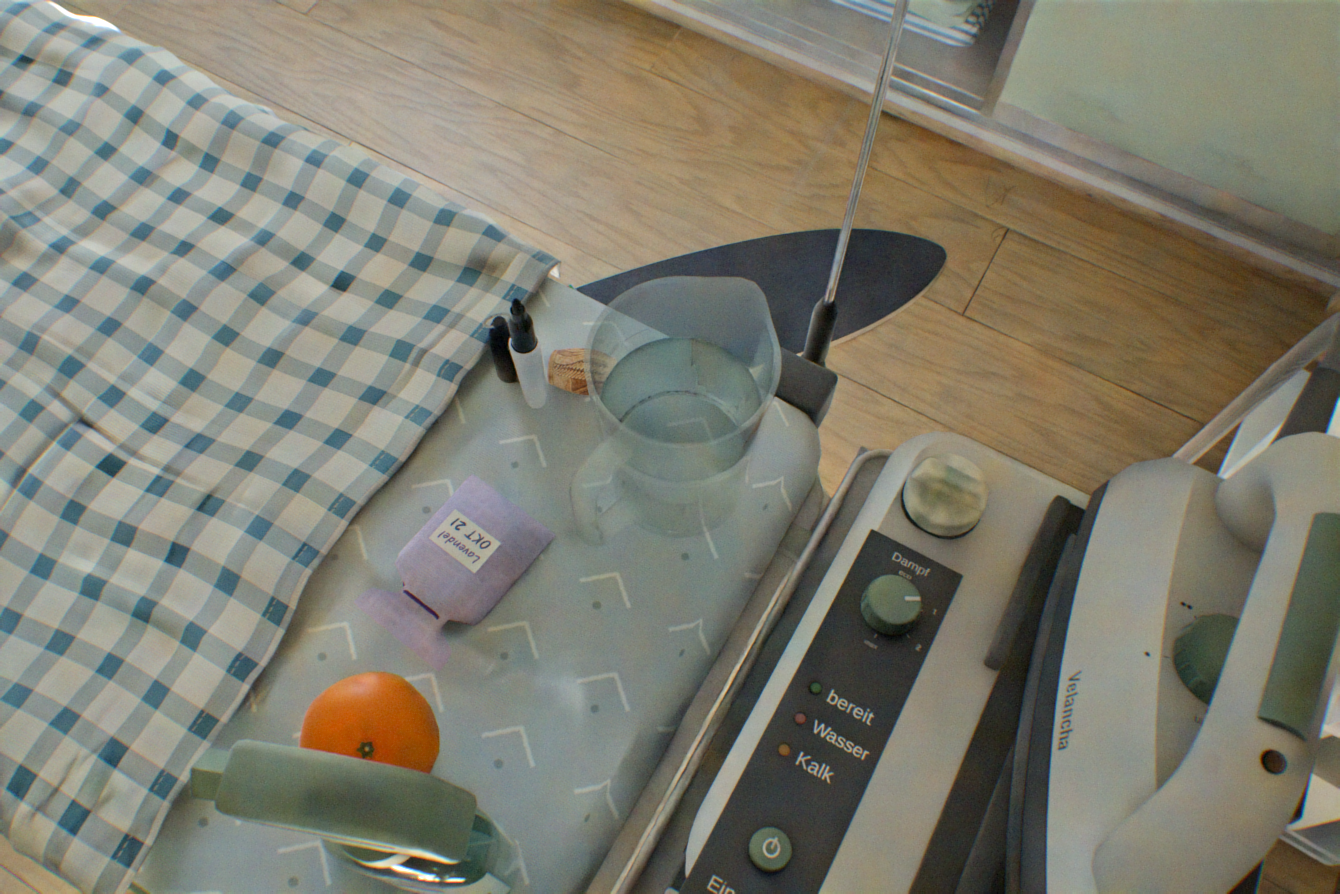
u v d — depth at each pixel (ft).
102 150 2.495
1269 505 1.441
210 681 1.965
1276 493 1.353
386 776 1.236
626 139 6.229
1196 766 1.157
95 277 2.353
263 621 2.027
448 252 2.364
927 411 5.485
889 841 1.495
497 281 2.348
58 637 2.014
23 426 2.207
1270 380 1.884
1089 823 1.339
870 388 5.542
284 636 2.033
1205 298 5.772
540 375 2.116
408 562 2.041
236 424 2.209
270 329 2.304
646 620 2.046
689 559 2.098
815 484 2.257
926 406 5.497
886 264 5.811
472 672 2.003
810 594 2.129
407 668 2.007
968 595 1.713
